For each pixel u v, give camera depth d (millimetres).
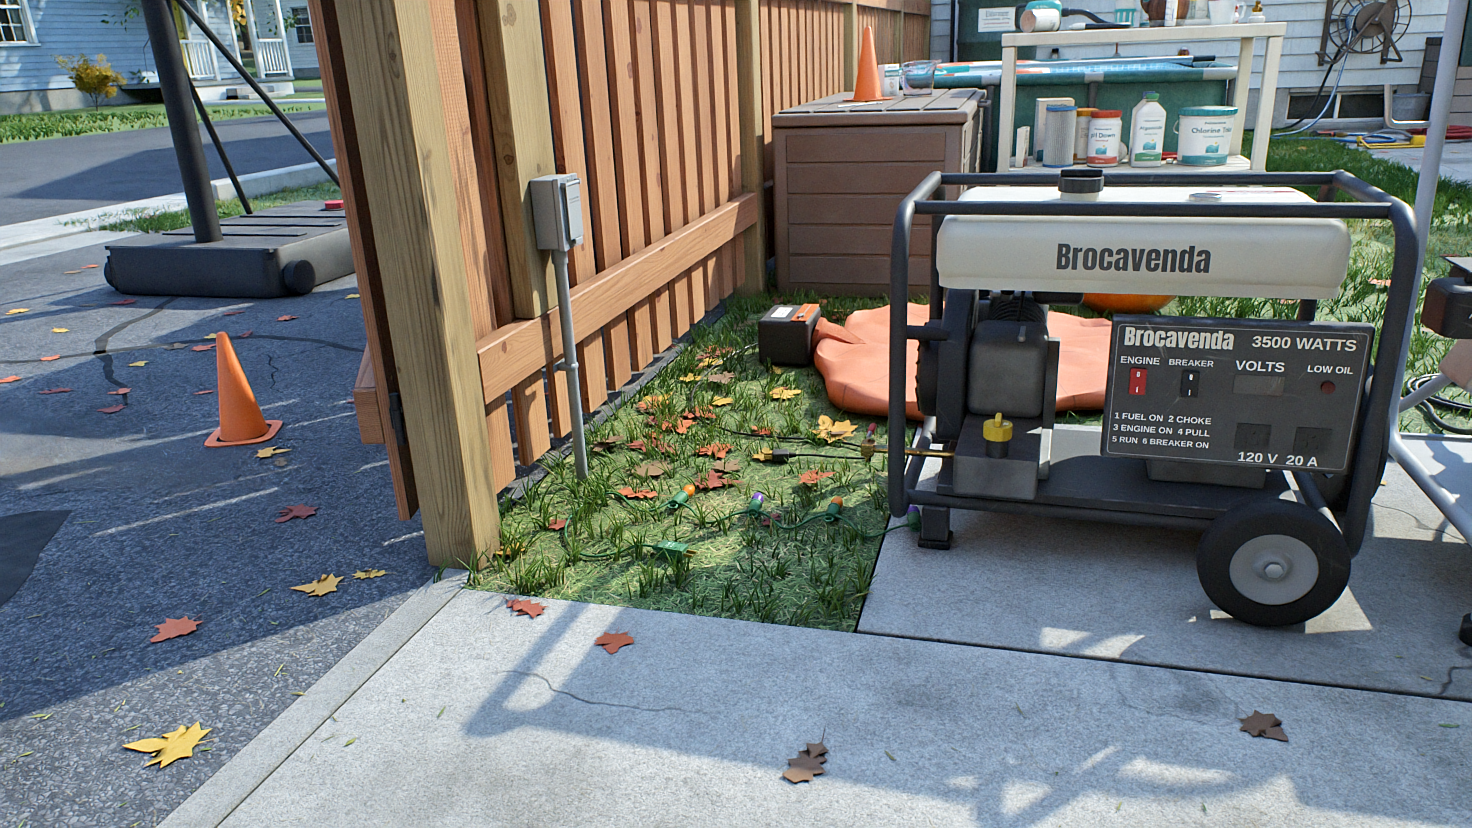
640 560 1543
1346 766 1079
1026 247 1362
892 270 1363
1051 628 1351
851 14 4490
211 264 3441
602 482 1810
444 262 1429
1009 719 1175
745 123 2999
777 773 1104
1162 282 1330
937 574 1498
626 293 2097
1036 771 1091
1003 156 3477
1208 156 3404
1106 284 1352
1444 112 1483
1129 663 1279
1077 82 3904
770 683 1260
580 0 1904
